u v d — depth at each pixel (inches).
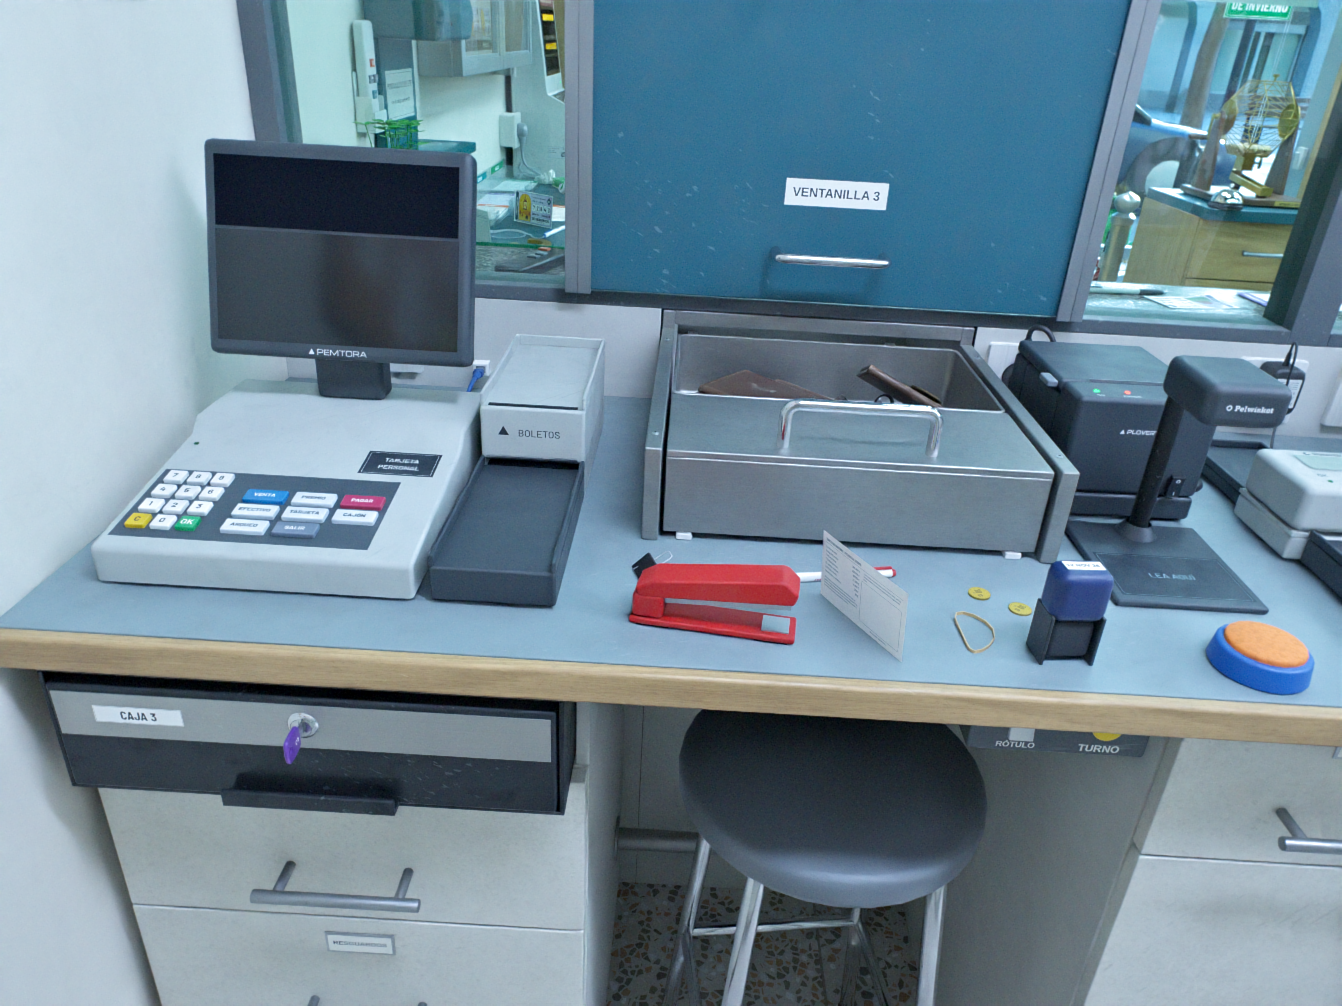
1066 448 37.68
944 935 54.86
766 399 39.27
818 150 42.97
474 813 33.29
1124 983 36.25
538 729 29.14
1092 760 37.26
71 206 31.36
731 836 36.22
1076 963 37.62
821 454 34.39
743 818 36.77
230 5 41.03
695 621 30.21
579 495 36.03
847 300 46.00
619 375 48.65
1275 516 37.00
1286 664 28.61
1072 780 38.97
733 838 36.15
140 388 35.95
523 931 35.92
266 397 38.41
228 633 28.85
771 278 45.63
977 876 49.82
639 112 42.47
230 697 28.99
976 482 34.25
